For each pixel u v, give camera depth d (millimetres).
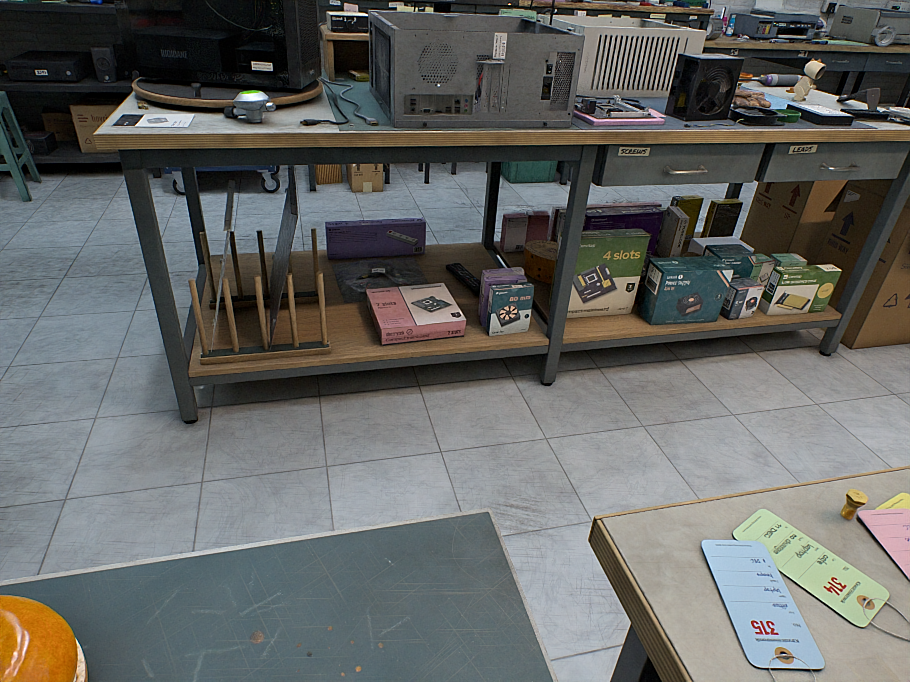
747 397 1916
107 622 358
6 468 1501
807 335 2265
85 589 375
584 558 1366
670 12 3226
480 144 1412
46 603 366
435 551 412
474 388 1879
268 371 1645
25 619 303
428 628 365
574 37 1362
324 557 403
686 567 436
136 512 1408
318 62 1603
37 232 2668
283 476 1527
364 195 3287
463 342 1779
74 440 1595
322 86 1604
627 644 512
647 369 2018
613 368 2013
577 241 1650
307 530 1391
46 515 1387
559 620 1235
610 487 1555
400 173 3643
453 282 2100
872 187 2049
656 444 1705
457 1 1820
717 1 4138
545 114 1440
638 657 495
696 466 1638
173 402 1746
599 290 1900
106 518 1389
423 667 345
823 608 414
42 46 3397
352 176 3267
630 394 1896
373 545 414
